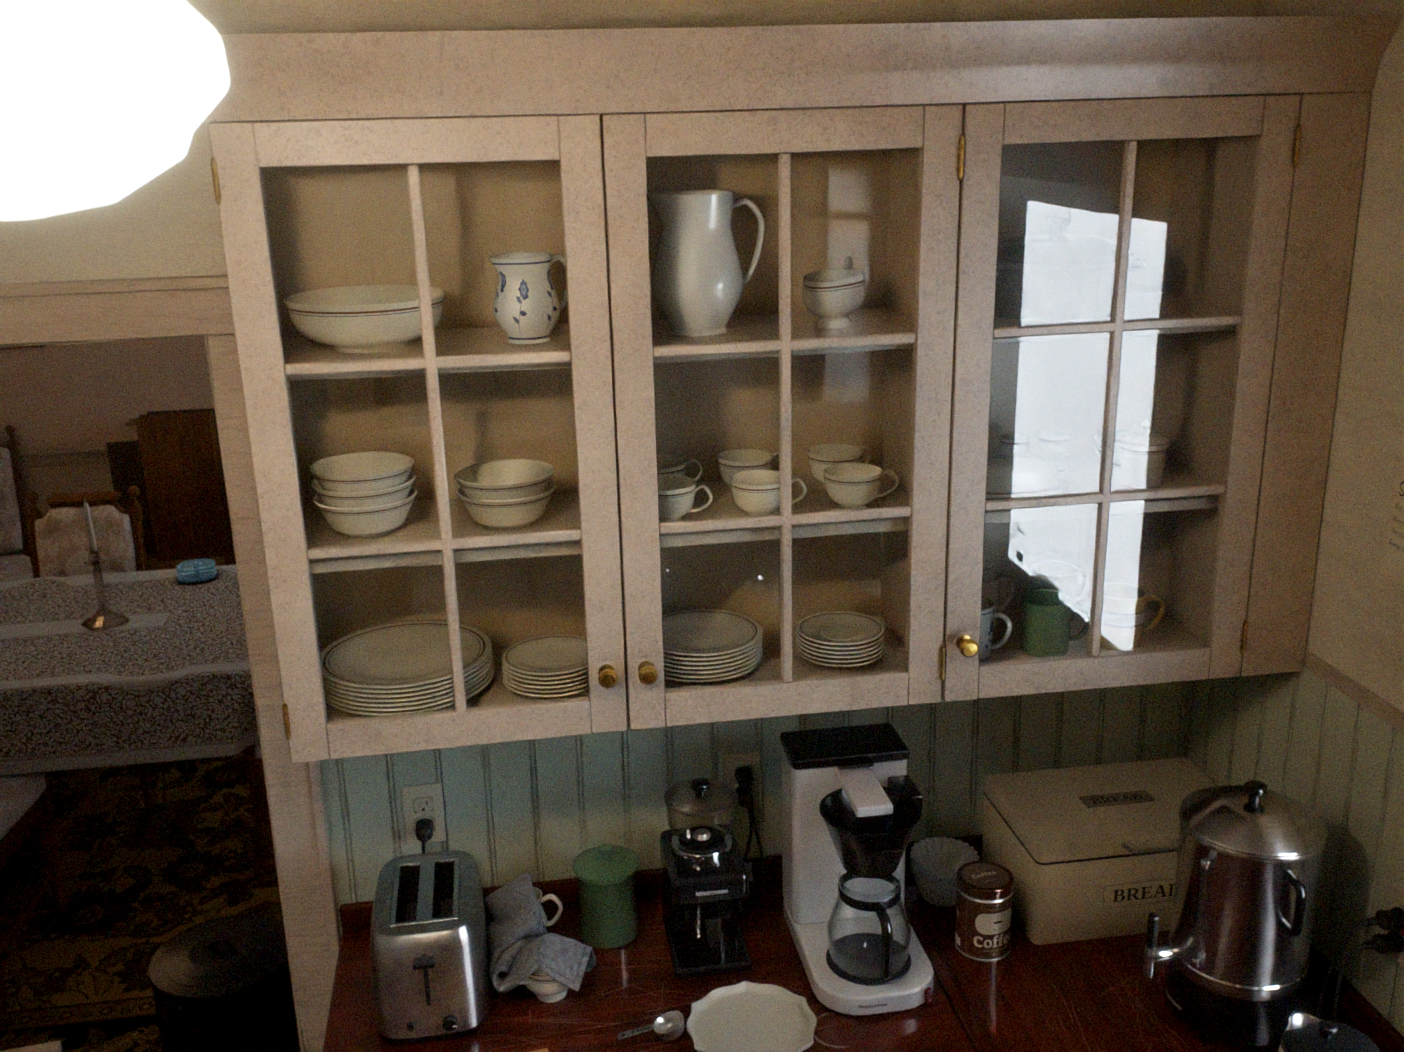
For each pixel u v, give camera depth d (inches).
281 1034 116.34
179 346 237.09
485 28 80.10
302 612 75.53
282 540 74.14
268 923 121.10
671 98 70.43
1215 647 85.53
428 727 78.78
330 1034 84.85
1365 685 81.10
